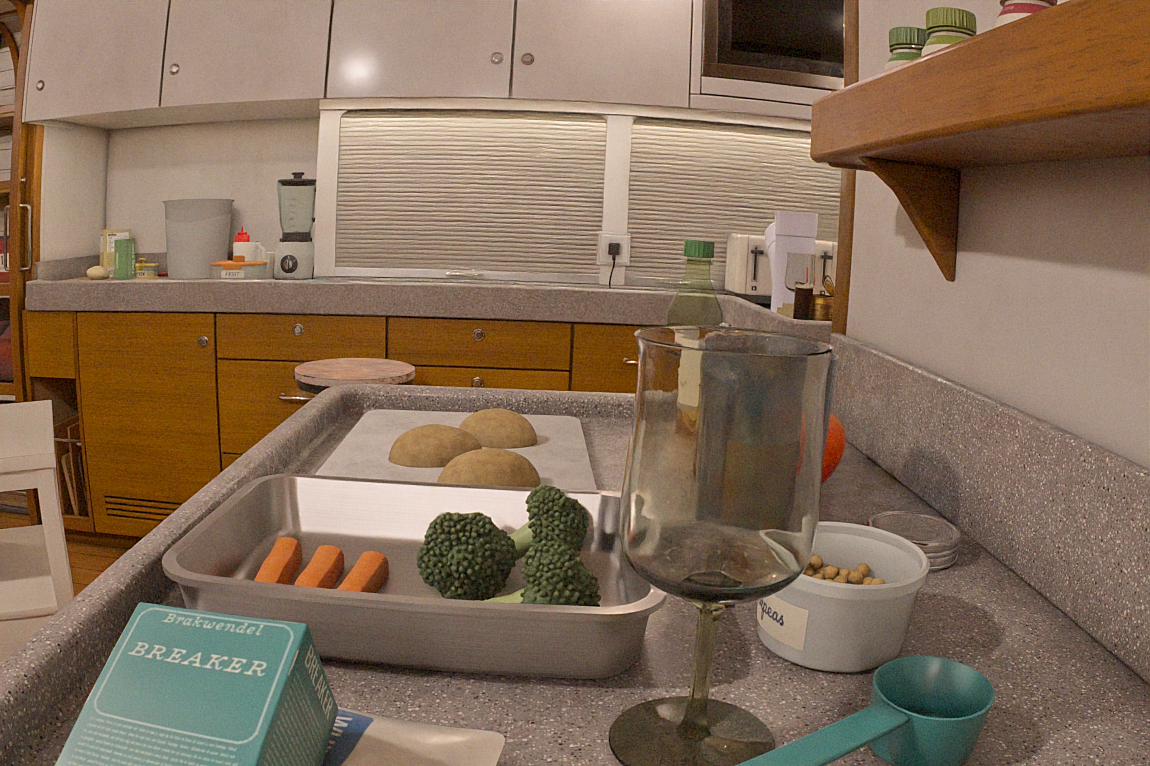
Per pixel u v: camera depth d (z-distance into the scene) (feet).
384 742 0.946
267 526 1.725
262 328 7.943
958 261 2.155
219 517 1.490
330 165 8.195
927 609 1.548
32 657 0.973
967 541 1.923
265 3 7.233
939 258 2.171
